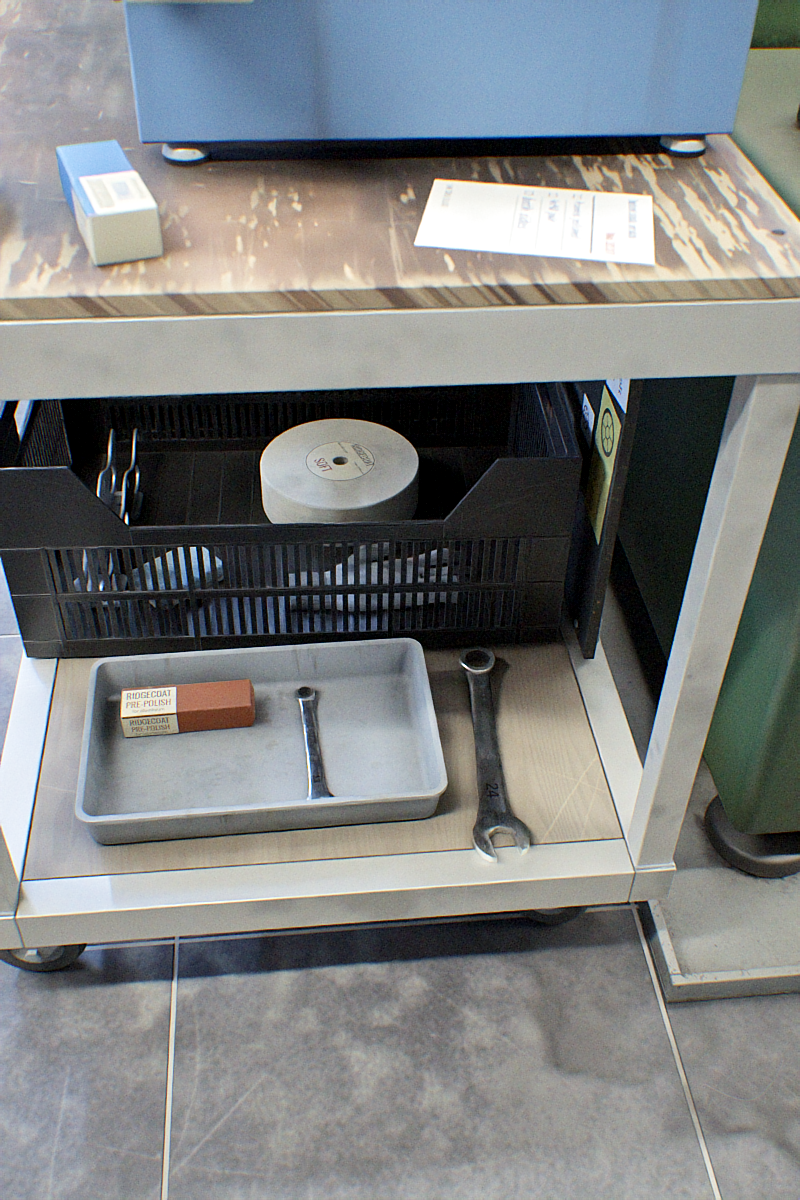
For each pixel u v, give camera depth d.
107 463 1.576
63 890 1.082
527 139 0.879
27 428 1.315
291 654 1.261
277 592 1.264
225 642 1.307
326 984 1.229
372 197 0.793
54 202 0.775
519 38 0.791
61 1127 1.111
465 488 1.551
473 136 0.831
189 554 1.222
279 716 1.249
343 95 0.803
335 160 0.840
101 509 1.178
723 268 0.723
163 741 1.219
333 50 0.783
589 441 1.237
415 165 0.836
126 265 0.709
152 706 1.209
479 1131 1.117
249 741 1.221
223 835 1.134
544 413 1.352
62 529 1.191
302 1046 1.177
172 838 1.123
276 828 1.131
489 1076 1.158
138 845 1.123
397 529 1.219
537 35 0.790
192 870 1.102
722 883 1.327
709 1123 1.127
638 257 0.731
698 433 1.285
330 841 1.132
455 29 0.783
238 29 0.769
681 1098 1.145
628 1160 1.099
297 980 1.231
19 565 1.217
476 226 0.760
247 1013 1.202
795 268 0.726
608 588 1.708
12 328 0.686
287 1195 1.069
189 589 1.252
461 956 1.257
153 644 1.302
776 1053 1.182
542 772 1.202
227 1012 1.203
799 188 1.052
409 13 0.773
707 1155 1.106
